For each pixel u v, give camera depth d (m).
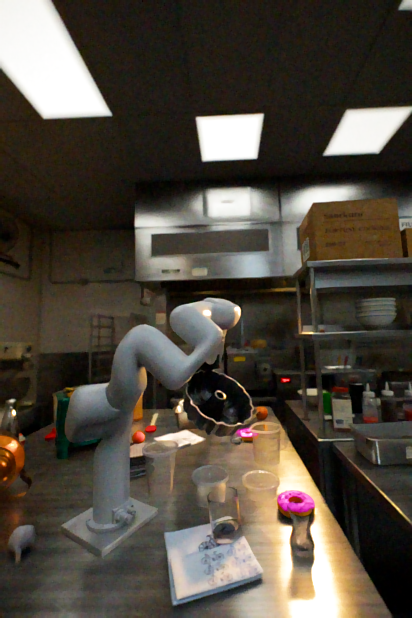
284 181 3.042
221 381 1.080
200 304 0.742
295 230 2.974
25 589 0.554
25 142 2.429
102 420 0.653
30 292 4.055
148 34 1.599
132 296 4.227
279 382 3.255
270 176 3.064
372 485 0.830
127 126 2.282
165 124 2.274
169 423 1.608
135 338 0.601
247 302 4.165
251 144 2.534
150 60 1.749
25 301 3.949
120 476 0.731
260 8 1.488
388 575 1.125
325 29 1.602
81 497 0.874
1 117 2.153
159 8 1.475
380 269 1.346
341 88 1.991
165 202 3.053
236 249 2.967
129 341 0.597
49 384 4.117
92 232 4.352
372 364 3.937
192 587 0.529
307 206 3.005
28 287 4.018
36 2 1.427
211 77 1.875
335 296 4.139
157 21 1.535
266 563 0.599
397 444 0.929
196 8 1.479
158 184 3.078
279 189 3.031
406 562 1.129
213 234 2.996
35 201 3.436
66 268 4.302
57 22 1.519
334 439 1.188
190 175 2.998
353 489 1.074
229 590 0.538
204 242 2.991
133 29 1.571
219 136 2.420
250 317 4.140
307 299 4.145
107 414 0.650
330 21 1.561
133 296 4.226
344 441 1.182
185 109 2.132
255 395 3.383
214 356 0.990
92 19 1.516
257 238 2.979
